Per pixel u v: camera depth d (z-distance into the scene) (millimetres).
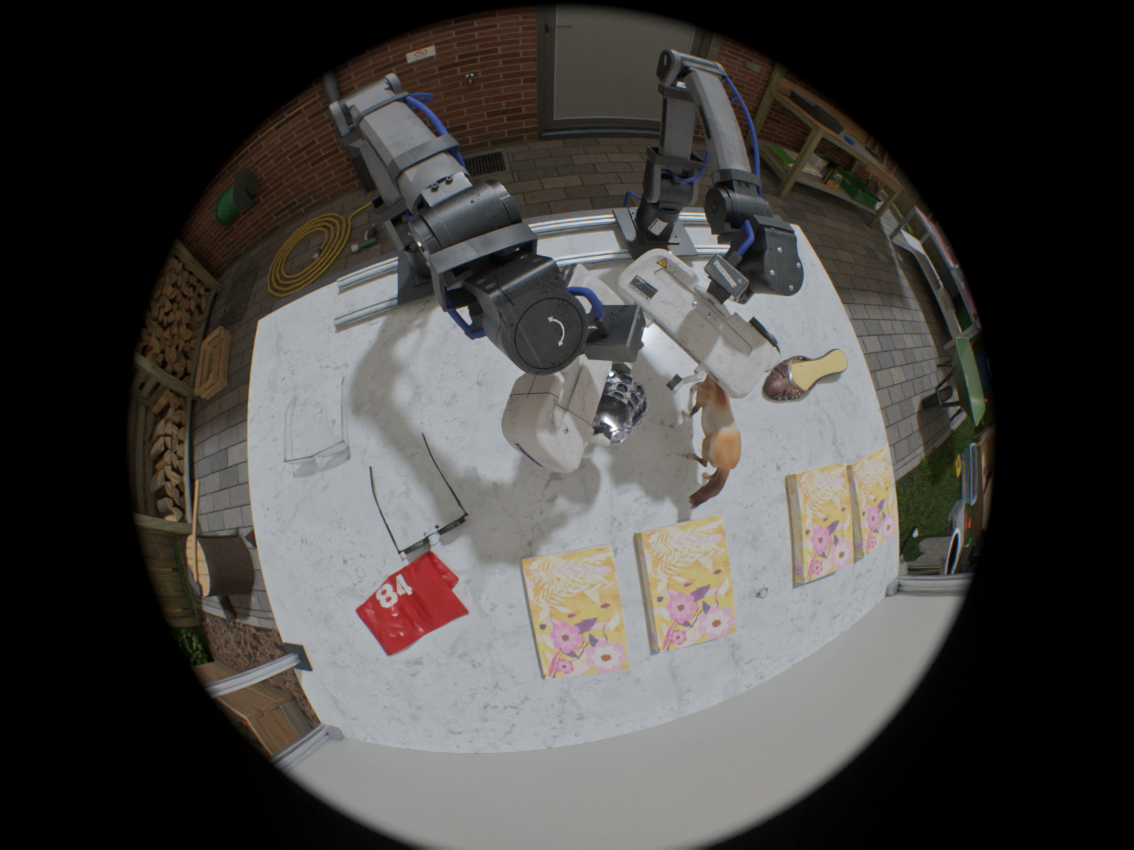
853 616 516
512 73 1115
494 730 479
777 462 576
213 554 955
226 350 1404
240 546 1211
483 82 1145
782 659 505
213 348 1425
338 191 1605
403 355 599
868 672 309
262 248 1606
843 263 1649
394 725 468
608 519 555
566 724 485
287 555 525
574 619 492
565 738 479
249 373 1426
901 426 1445
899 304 1637
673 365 604
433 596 504
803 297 647
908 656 240
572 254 643
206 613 1126
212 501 1285
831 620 517
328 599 515
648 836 171
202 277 1236
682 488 566
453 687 495
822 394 604
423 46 655
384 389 587
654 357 606
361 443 569
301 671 476
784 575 538
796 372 605
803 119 960
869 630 442
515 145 1731
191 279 1098
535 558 512
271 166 1000
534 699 495
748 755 296
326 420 575
